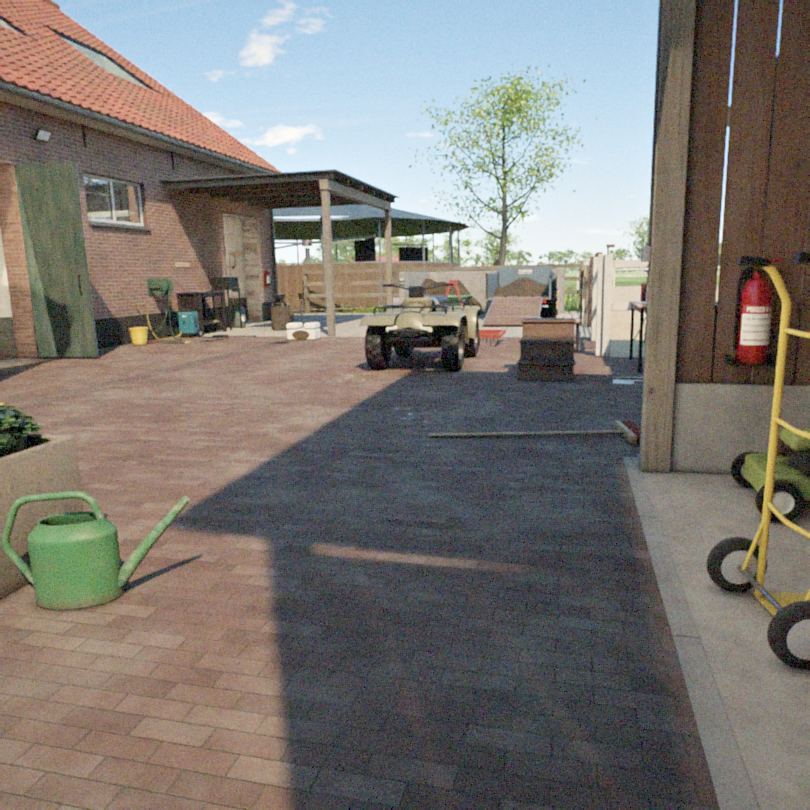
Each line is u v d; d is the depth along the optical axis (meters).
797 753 1.513
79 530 2.222
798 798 1.385
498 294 17.085
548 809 1.370
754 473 3.056
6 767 1.523
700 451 3.584
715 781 1.433
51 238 9.343
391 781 1.456
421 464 3.885
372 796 1.415
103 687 1.815
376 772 1.483
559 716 1.656
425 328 7.330
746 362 3.324
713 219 3.388
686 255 3.450
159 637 2.064
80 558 2.220
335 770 1.492
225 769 1.502
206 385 6.958
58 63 11.546
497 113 27.258
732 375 3.509
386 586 2.369
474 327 8.464
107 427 5.055
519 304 14.956
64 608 2.241
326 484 3.549
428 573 2.465
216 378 7.434
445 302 8.565
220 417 5.331
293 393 6.362
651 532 2.799
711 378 3.767
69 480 2.637
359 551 2.676
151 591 2.370
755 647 1.938
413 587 2.357
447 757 1.524
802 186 3.265
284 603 2.262
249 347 10.708
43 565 2.217
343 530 2.901
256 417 5.300
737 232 3.374
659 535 2.766
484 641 2.001
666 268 3.423
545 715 1.661
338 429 4.821
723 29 3.218
